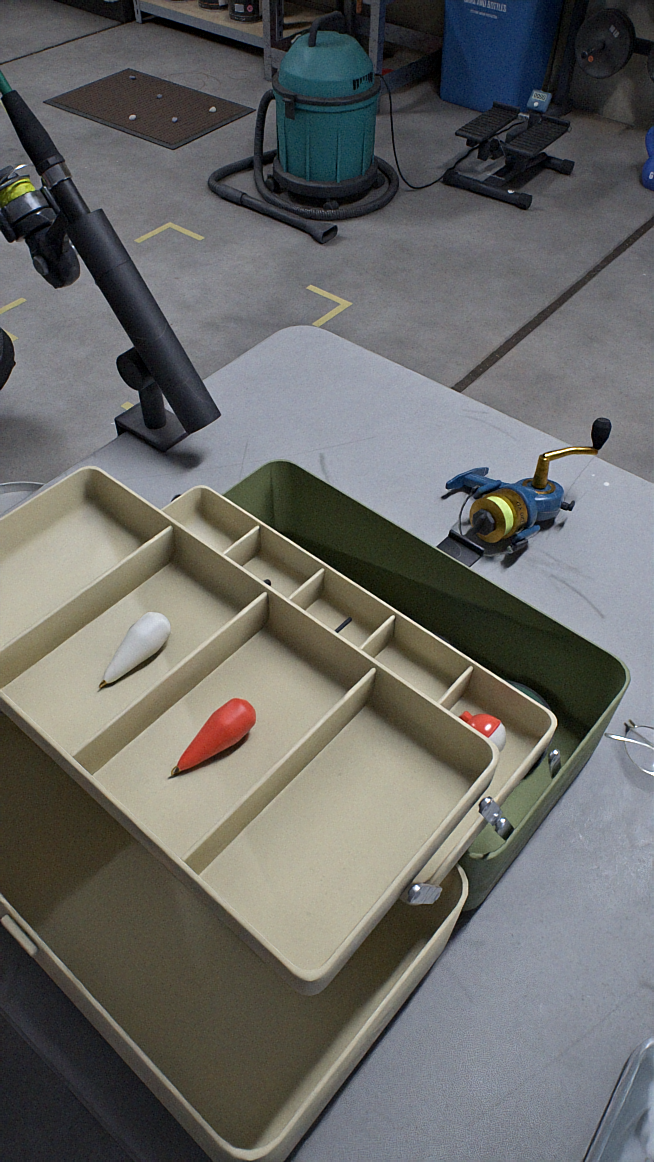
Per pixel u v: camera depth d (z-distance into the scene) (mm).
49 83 3527
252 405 964
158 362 823
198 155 3096
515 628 677
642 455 2042
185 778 447
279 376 1001
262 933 396
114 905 567
